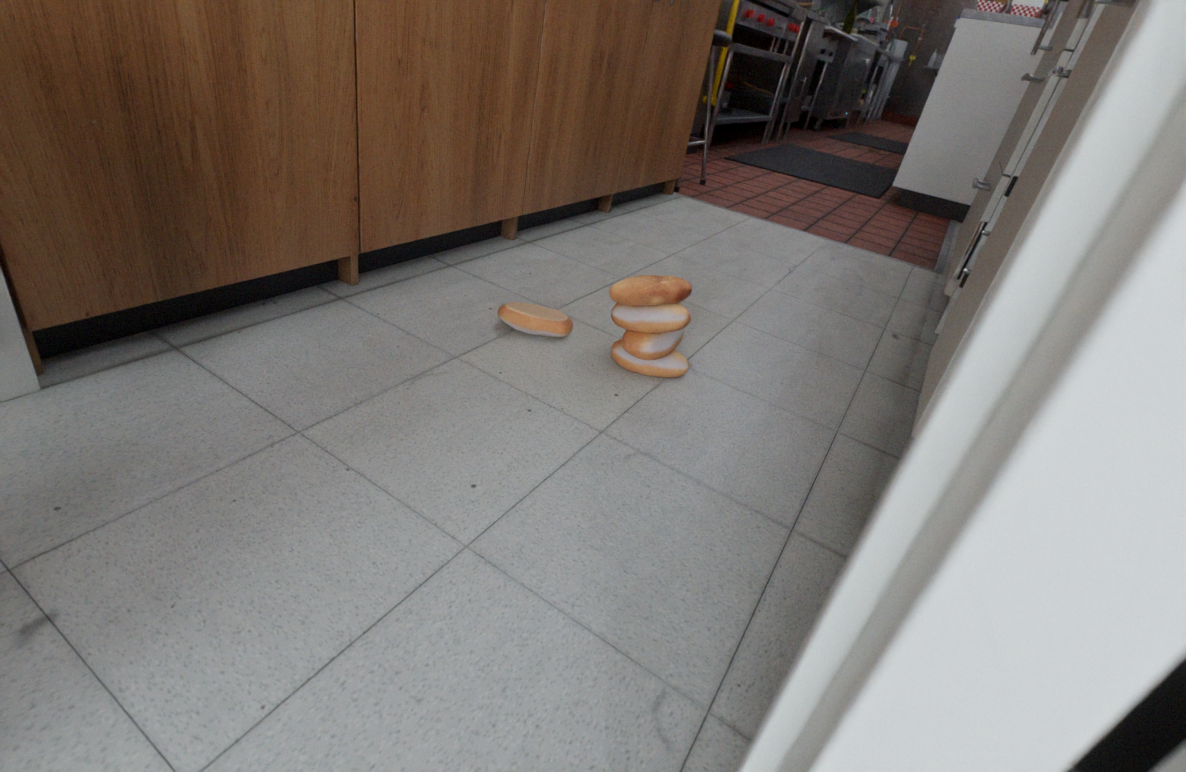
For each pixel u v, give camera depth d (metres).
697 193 2.565
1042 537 0.142
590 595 0.649
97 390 0.811
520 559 0.676
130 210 0.818
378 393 0.911
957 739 0.172
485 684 0.544
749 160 3.597
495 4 1.231
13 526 0.607
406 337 1.074
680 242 1.879
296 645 0.547
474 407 0.920
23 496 0.641
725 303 1.480
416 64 1.123
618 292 1.019
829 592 0.709
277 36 0.893
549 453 0.851
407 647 0.563
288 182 0.997
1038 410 0.136
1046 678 0.152
